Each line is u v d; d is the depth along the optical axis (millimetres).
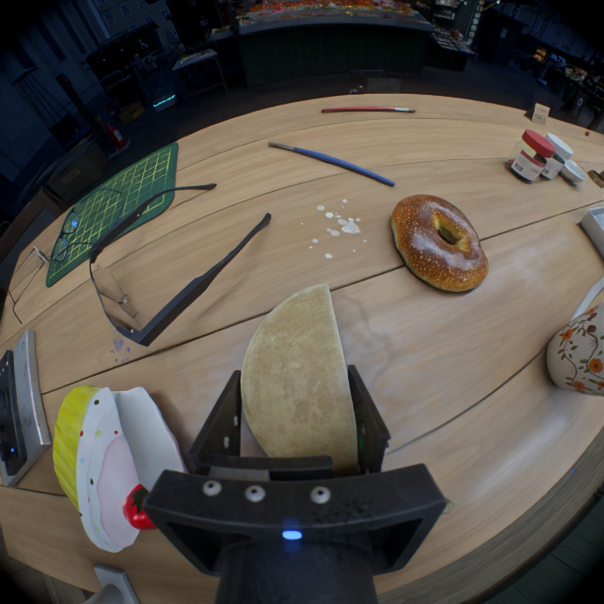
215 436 91
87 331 197
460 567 545
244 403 134
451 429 137
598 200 209
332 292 186
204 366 173
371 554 51
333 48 2151
